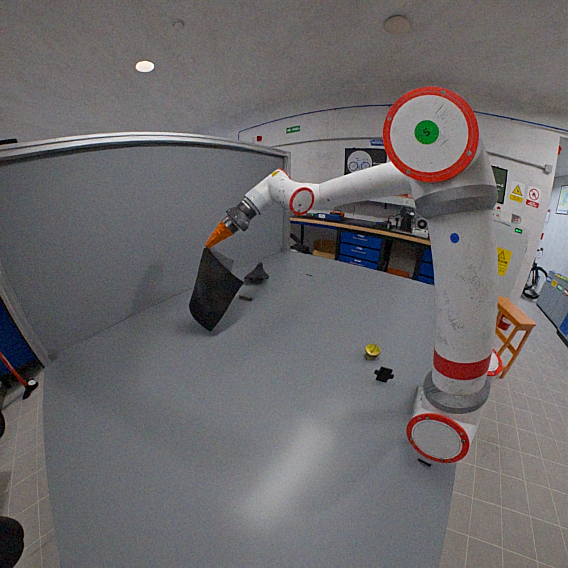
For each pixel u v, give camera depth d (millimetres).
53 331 453
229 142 907
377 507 212
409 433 248
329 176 2881
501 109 999
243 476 288
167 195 775
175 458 298
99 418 324
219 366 568
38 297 391
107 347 571
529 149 982
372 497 233
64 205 416
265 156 1190
